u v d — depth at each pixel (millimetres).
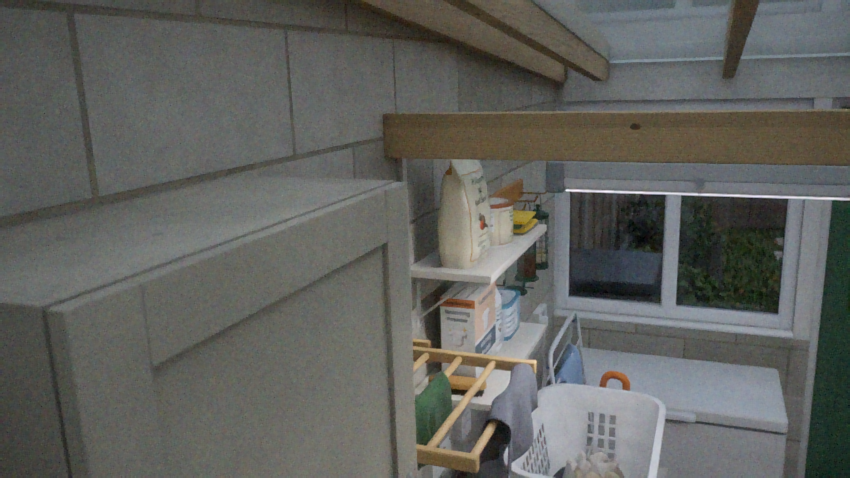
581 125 1447
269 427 721
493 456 1394
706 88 3130
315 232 769
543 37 2011
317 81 1331
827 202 3076
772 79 3029
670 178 1403
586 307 3577
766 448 2733
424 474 1963
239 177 1076
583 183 1469
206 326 608
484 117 1517
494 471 2126
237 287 646
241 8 1107
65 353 480
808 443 3383
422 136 1578
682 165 1389
